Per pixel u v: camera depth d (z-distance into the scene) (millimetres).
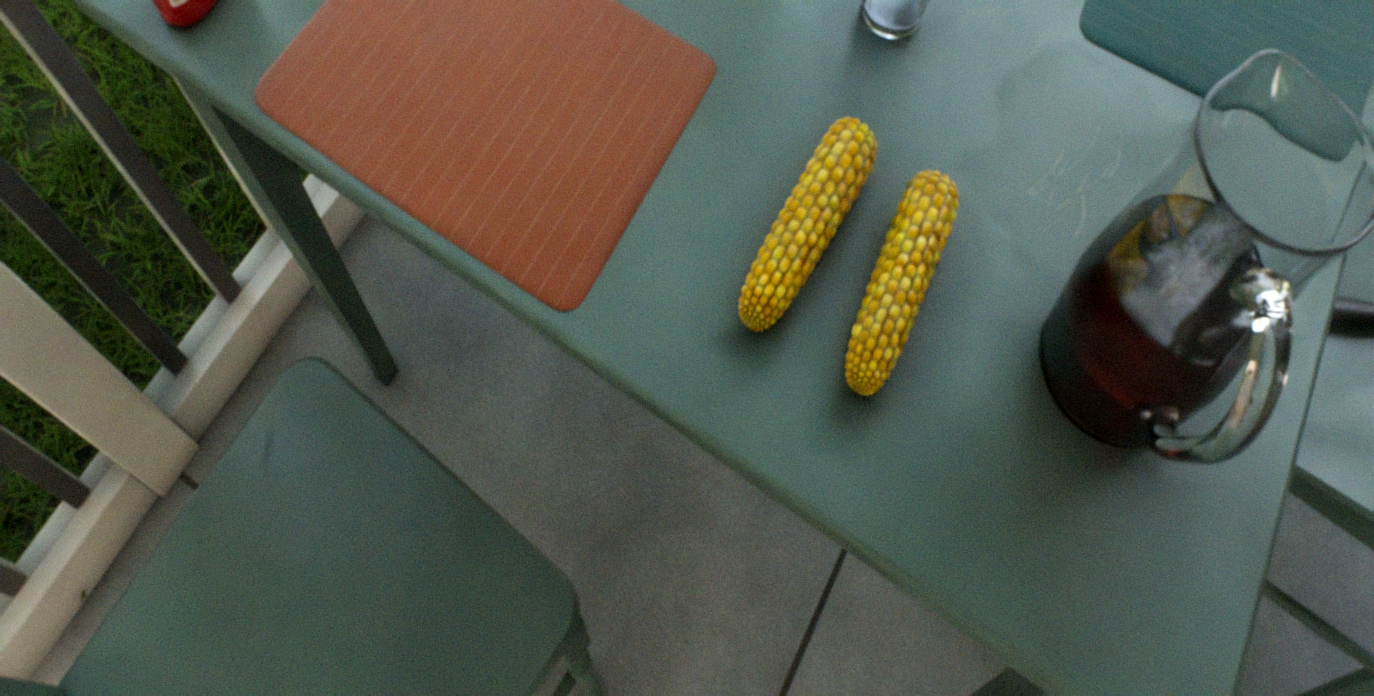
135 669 892
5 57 1721
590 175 738
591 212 725
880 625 1350
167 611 913
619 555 1391
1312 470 958
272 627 907
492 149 748
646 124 757
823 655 1334
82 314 1547
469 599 915
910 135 753
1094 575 617
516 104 765
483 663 892
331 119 760
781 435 656
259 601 916
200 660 895
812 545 1395
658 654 1336
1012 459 648
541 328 697
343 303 1286
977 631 607
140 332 1311
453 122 758
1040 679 598
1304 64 775
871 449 652
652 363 678
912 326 665
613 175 738
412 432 1469
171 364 1394
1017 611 609
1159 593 612
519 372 1508
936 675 1323
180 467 1437
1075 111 761
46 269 1563
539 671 888
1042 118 758
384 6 805
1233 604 609
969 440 654
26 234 1595
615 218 723
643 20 799
